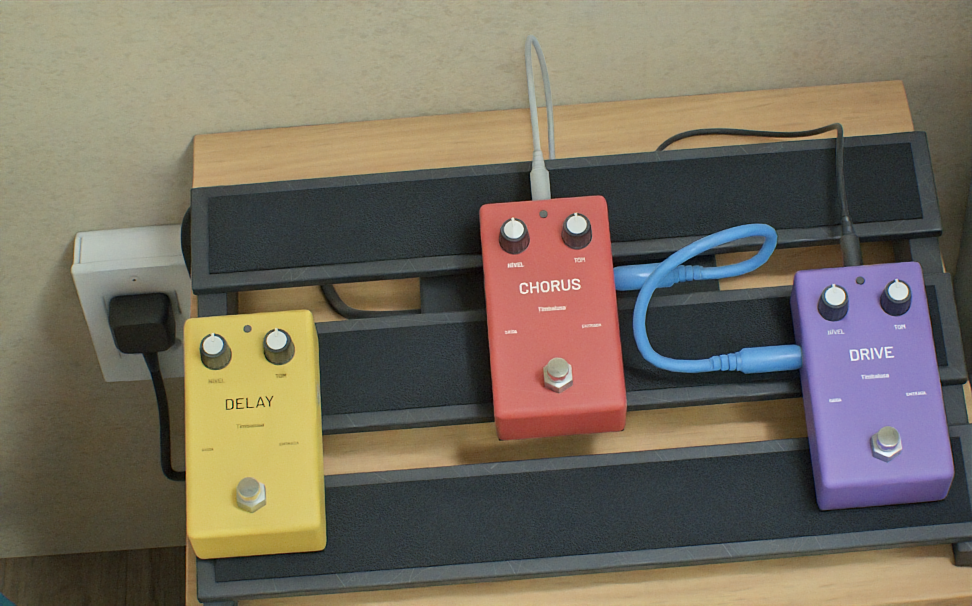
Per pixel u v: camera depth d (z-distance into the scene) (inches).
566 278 47.45
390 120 54.85
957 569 46.94
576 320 47.05
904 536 46.22
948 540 46.23
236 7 51.81
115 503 67.47
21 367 61.98
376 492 47.06
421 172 50.34
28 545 69.04
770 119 54.25
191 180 56.37
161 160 55.73
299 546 46.08
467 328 48.59
